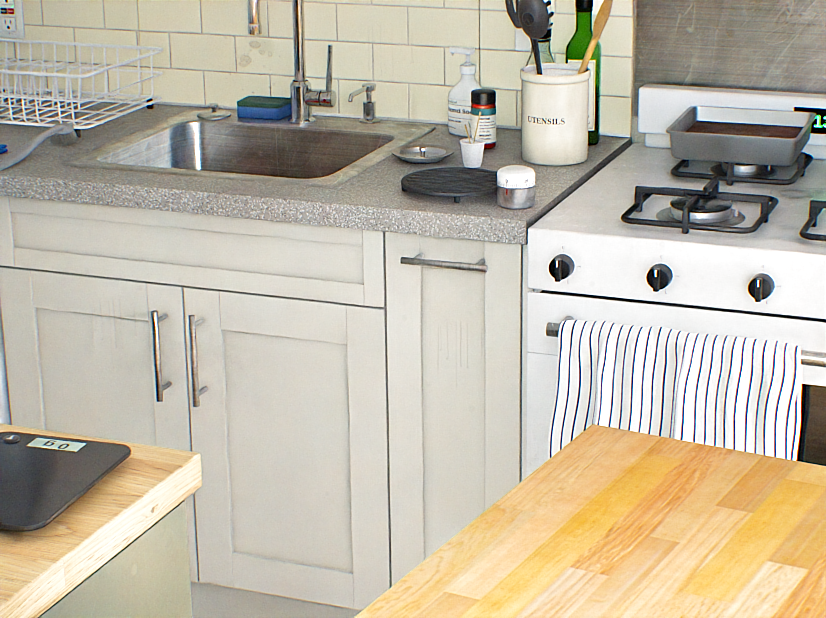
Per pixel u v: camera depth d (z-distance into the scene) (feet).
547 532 5.731
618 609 5.232
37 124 11.550
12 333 11.084
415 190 9.901
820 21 10.669
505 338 9.865
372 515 10.509
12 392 11.217
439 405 10.166
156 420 10.876
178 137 11.850
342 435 10.457
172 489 6.377
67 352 11.005
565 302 9.446
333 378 10.368
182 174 10.509
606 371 9.231
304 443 10.568
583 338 9.217
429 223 9.686
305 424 10.528
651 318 9.296
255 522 10.859
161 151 11.664
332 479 10.570
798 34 10.739
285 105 11.934
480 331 9.937
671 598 5.291
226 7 12.062
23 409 11.223
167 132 11.725
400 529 10.467
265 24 11.993
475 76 11.555
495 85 11.523
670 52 11.057
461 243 9.797
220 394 10.653
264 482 10.751
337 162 11.607
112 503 6.137
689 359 9.042
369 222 9.816
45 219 10.781
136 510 6.151
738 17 10.841
